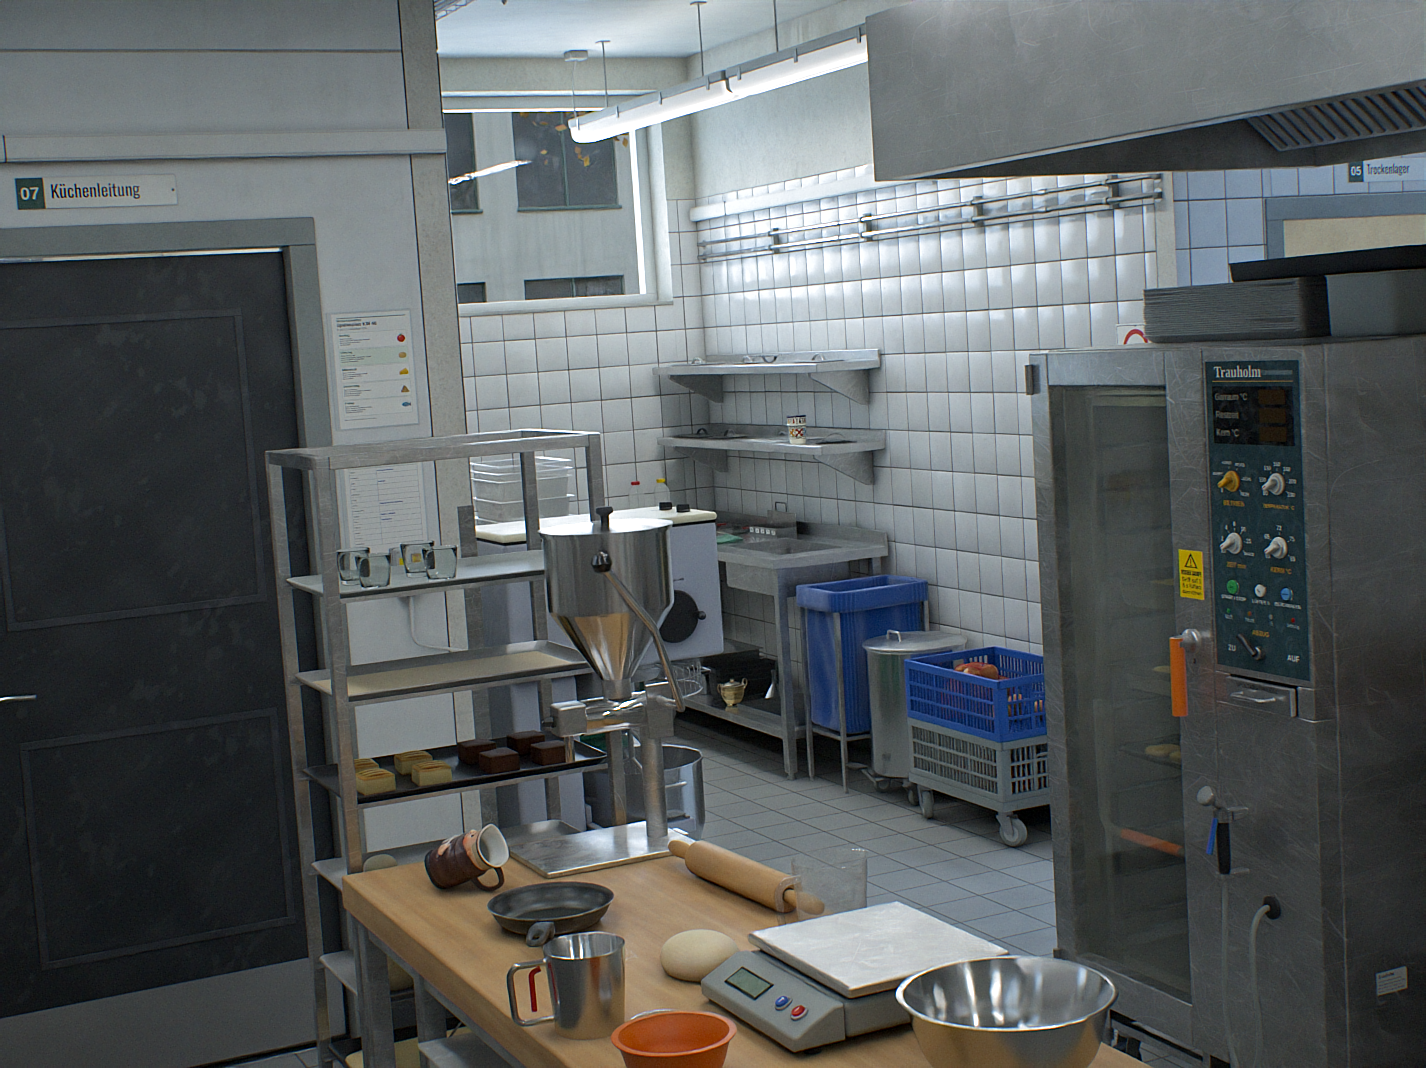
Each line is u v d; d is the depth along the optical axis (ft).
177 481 16.497
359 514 17.006
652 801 11.868
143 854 16.566
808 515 28.514
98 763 16.359
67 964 16.341
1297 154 16.016
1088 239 21.958
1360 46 10.007
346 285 16.838
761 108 28.535
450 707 17.478
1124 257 21.421
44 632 16.108
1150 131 11.580
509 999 8.709
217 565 16.685
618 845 11.769
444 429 17.296
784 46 27.736
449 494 17.353
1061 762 15.090
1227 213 20.907
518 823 18.037
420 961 10.295
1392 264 12.915
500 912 10.479
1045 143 12.475
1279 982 13.096
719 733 29.425
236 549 16.746
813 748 27.976
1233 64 10.857
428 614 17.337
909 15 13.738
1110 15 11.768
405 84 16.961
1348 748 12.675
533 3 24.734
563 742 12.744
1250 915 13.290
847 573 26.636
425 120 17.050
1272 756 12.931
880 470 26.551
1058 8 12.214
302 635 17.040
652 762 11.845
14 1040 16.200
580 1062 8.409
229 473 16.681
